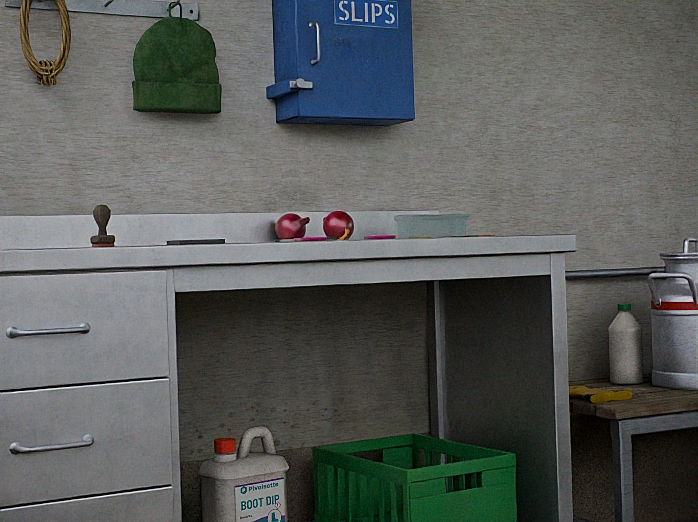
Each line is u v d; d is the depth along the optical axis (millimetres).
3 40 2559
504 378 2773
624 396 2846
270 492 2517
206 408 2775
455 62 3119
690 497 3505
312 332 2910
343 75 2801
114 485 2087
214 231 2769
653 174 3447
